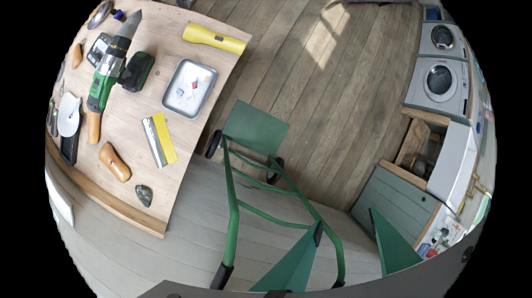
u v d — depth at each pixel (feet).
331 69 4.936
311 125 5.206
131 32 0.895
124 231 1.506
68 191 1.215
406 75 5.472
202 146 4.775
